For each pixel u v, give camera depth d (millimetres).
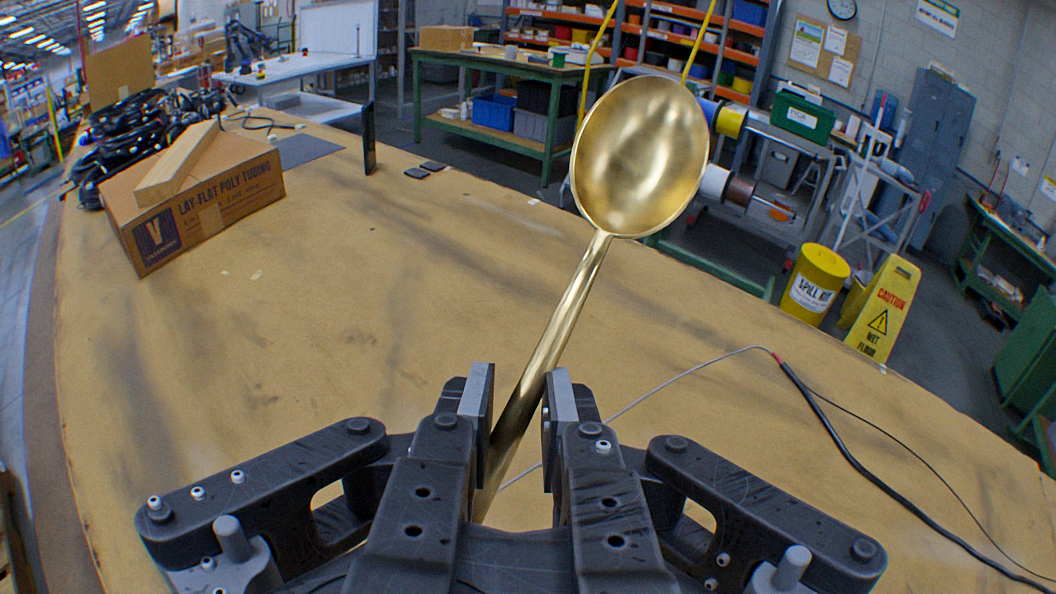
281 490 62
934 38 2288
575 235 796
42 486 757
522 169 3301
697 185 157
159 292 555
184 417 393
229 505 54
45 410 1010
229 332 514
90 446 312
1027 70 1630
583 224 832
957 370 1869
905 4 2322
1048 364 1254
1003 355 1734
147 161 738
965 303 2610
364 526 81
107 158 943
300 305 576
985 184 2537
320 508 83
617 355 563
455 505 60
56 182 3091
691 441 90
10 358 1112
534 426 465
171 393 414
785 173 3720
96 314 484
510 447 125
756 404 509
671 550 80
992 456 401
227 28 2947
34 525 625
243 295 577
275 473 66
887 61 2794
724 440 463
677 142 174
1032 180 2054
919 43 2440
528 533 64
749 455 446
